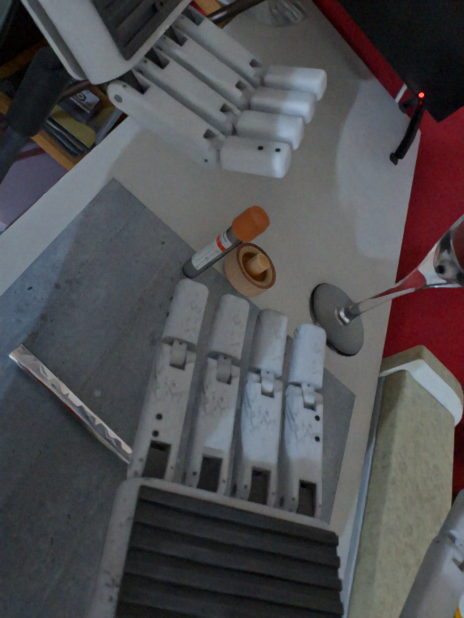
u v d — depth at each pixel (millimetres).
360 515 385
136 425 293
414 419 438
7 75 757
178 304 215
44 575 234
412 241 984
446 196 901
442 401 475
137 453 179
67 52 213
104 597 146
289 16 650
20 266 288
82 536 251
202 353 344
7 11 650
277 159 218
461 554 217
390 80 802
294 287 439
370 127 680
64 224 317
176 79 231
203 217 401
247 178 458
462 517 226
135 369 307
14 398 256
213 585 152
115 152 368
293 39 636
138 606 141
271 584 161
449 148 843
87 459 267
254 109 249
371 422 446
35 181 1023
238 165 227
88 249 319
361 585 344
